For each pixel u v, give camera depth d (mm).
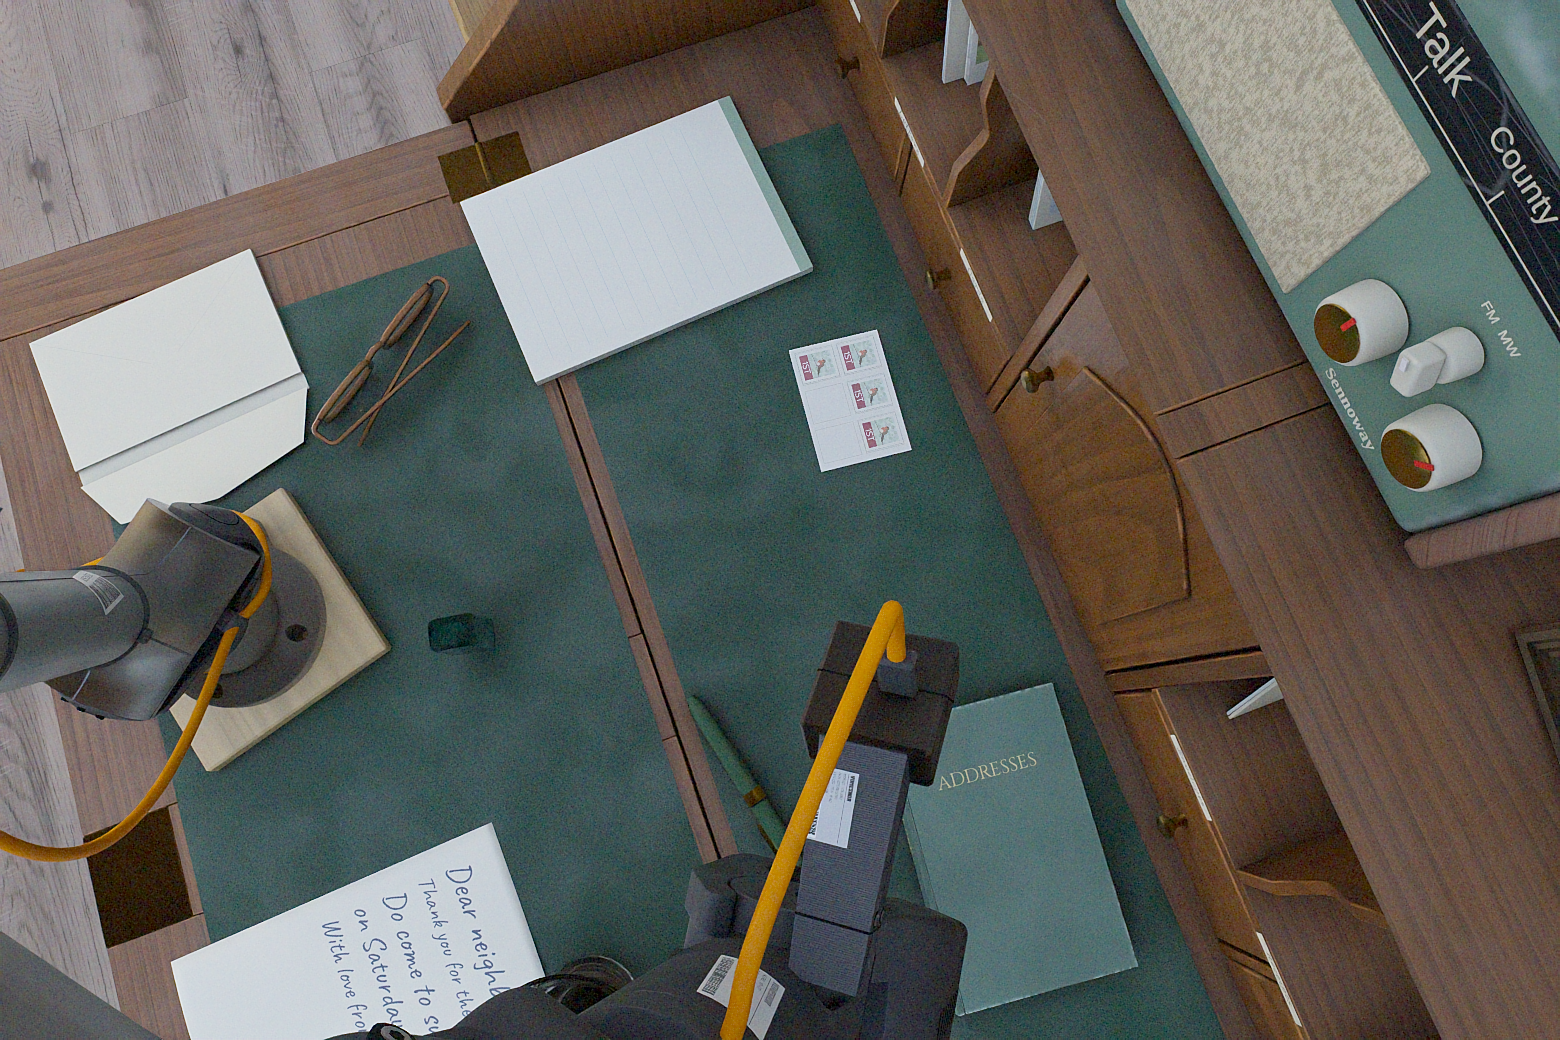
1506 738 385
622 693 676
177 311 726
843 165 757
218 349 720
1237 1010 637
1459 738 385
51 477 705
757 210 740
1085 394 539
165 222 745
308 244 742
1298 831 580
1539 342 300
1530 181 281
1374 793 380
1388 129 321
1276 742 590
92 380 715
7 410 715
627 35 744
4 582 364
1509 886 374
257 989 636
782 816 660
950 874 638
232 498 702
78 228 1578
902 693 318
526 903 648
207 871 651
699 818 660
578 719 672
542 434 713
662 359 724
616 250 733
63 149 1605
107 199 1588
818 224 747
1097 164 434
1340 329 352
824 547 697
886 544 698
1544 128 273
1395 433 346
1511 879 374
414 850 655
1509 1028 364
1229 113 391
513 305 724
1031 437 643
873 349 725
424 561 694
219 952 641
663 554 695
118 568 519
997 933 631
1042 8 449
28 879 1379
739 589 691
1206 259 425
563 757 667
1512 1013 365
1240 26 367
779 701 675
